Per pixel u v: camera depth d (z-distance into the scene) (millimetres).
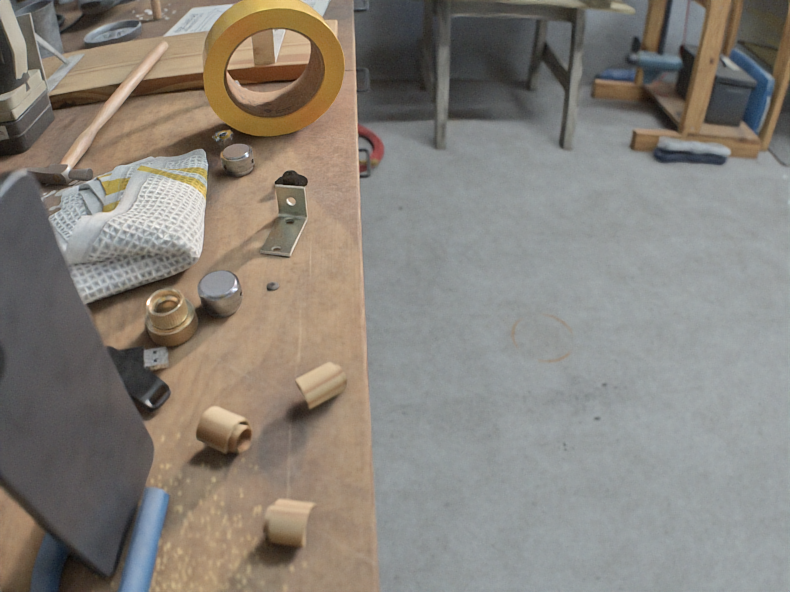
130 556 213
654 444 1262
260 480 259
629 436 1283
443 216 1886
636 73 2508
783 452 1206
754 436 1252
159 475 257
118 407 226
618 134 2328
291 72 562
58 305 179
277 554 232
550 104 2505
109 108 495
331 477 261
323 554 233
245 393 295
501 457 1258
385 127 2313
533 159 2151
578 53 1978
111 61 598
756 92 2204
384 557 1088
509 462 1248
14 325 154
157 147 478
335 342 321
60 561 210
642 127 2391
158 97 555
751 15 2393
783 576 964
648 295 1626
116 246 326
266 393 295
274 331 326
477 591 1030
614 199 1975
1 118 462
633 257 1749
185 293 348
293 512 227
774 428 1263
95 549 201
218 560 228
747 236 1843
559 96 2573
